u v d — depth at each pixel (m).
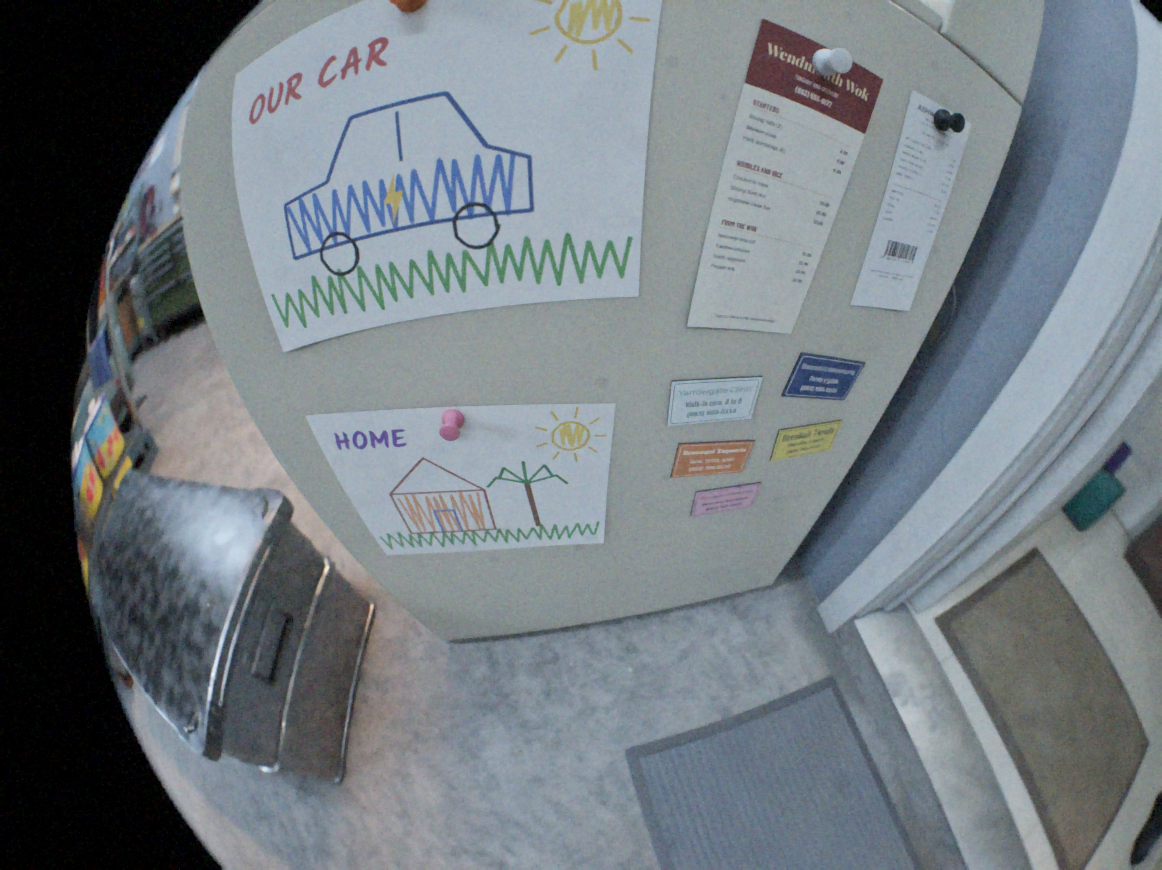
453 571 0.414
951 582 0.605
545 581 0.492
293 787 0.260
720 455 0.404
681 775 0.500
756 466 0.443
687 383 0.320
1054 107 0.199
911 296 0.317
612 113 0.160
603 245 0.218
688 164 0.195
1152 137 0.102
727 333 0.297
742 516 0.519
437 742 0.447
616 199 0.199
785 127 0.188
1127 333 0.240
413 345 0.217
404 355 0.219
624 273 0.236
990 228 0.344
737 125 0.182
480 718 0.501
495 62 0.118
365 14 0.058
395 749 0.410
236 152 0.064
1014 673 0.589
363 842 0.263
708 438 0.382
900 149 0.210
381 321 0.195
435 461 0.291
